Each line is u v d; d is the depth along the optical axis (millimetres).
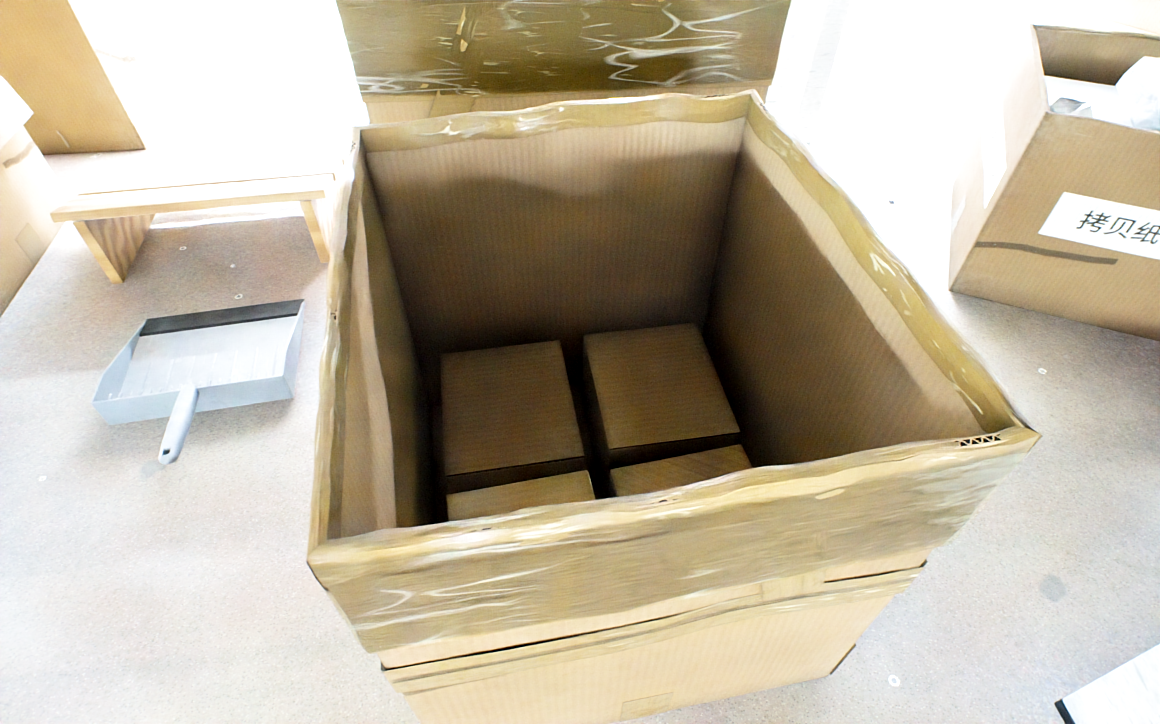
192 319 1042
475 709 539
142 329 1023
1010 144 988
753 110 662
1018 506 823
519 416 748
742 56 781
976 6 2027
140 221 1186
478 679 481
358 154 594
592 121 656
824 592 499
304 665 688
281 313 1048
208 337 1014
